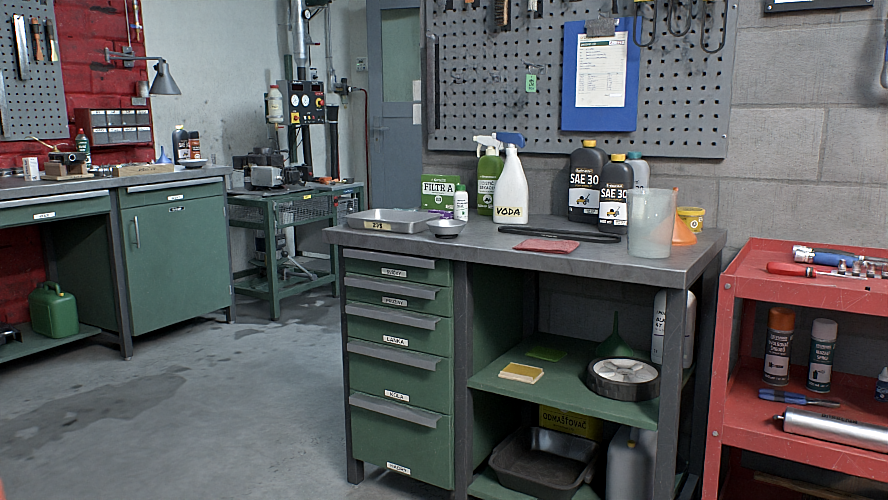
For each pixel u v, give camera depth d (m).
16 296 3.384
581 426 2.045
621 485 1.719
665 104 1.886
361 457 2.053
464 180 2.304
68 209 2.880
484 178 2.110
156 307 3.304
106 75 3.669
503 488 1.879
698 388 1.945
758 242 1.796
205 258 3.530
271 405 2.734
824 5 1.652
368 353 1.915
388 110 5.104
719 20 1.776
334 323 3.765
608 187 1.794
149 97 3.911
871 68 1.638
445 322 1.794
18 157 3.332
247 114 4.546
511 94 2.127
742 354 1.874
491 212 2.123
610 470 1.732
